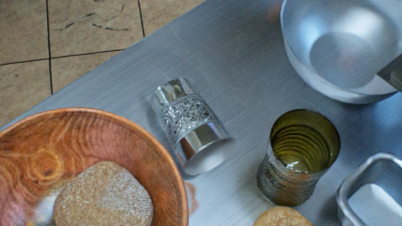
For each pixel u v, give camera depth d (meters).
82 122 0.691
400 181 0.719
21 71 1.850
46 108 0.784
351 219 0.669
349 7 0.869
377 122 0.806
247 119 0.795
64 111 0.685
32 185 0.697
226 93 0.812
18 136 0.675
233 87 0.818
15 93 1.811
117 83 0.809
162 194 0.665
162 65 0.827
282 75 0.832
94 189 0.654
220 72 0.828
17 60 1.868
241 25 0.868
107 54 1.899
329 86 0.742
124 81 0.811
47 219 0.695
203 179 0.751
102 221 0.634
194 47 0.845
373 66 0.846
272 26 0.871
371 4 0.859
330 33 0.869
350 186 0.690
